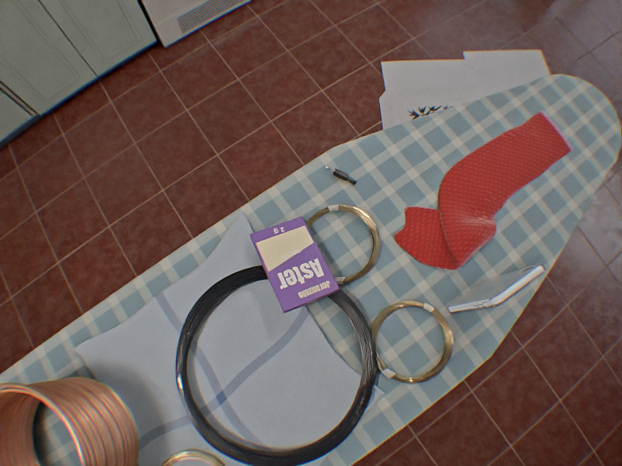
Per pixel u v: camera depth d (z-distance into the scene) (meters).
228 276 0.498
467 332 0.500
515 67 1.618
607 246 1.421
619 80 1.618
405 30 1.667
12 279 1.401
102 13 1.286
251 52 1.637
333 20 1.678
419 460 1.245
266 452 0.450
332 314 0.508
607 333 1.338
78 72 1.439
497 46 1.649
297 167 1.503
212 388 0.485
